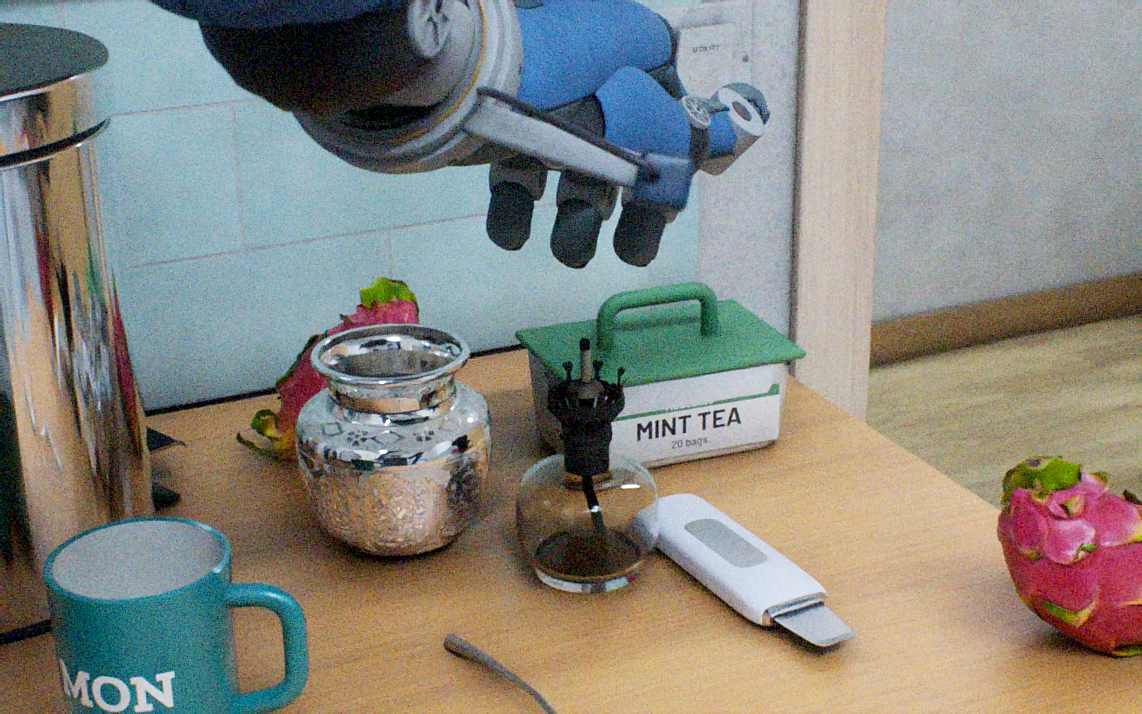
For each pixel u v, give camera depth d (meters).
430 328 1.018
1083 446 3.285
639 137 0.741
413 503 0.962
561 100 0.693
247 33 0.556
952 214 3.637
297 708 0.864
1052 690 0.866
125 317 0.953
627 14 0.760
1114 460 3.228
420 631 0.929
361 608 0.952
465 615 0.943
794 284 1.387
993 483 3.150
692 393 1.089
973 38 3.518
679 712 0.854
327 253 1.219
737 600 0.930
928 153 3.564
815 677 0.881
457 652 0.903
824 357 1.414
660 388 1.080
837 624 0.909
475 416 0.983
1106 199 3.792
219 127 1.160
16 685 0.888
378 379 0.948
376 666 0.898
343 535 0.984
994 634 0.915
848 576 0.975
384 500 0.959
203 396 1.216
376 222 1.227
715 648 0.908
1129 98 3.728
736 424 1.108
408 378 0.949
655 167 0.574
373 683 0.883
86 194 0.900
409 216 1.235
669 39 0.788
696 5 1.273
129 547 0.844
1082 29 3.620
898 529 1.025
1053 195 3.729
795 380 1.232
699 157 0.779
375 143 0.641
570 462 0.957
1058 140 3.687
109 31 1.112
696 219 1.331
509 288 1.285
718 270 1.362
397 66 0.571
